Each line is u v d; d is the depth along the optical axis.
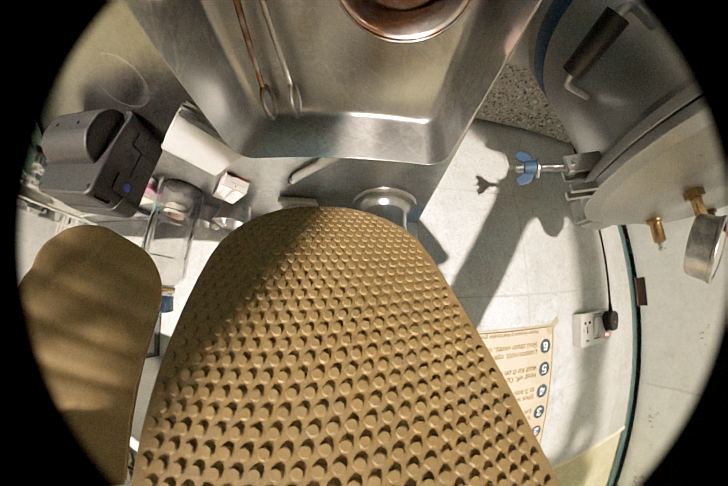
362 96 0.132
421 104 0.136
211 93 0.085
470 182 0.443
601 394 0.282
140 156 0.121
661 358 0.216
